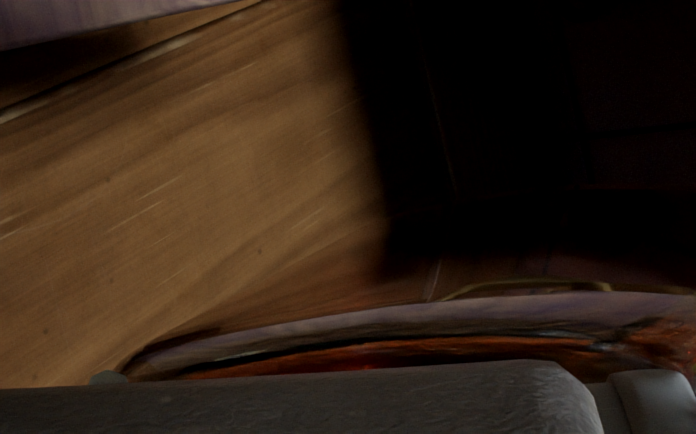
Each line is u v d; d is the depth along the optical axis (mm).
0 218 814
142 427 61
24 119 837
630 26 1393
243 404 63
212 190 990
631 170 1444
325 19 1134
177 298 948
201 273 972
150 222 930
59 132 862
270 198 1050
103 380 69
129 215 913
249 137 1033
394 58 1223
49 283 845
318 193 1105
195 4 573
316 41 1120
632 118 1425
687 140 1404
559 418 59
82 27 604
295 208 1076
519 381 63
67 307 856
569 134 1463
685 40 1371
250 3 1061
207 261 979
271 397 63
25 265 828
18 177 829
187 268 960
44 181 848
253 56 1045
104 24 599
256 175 1037
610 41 1408
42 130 850
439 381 63
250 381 65
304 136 1095
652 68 1397
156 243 934
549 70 1450
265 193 1045
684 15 1363
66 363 851
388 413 61
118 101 912
